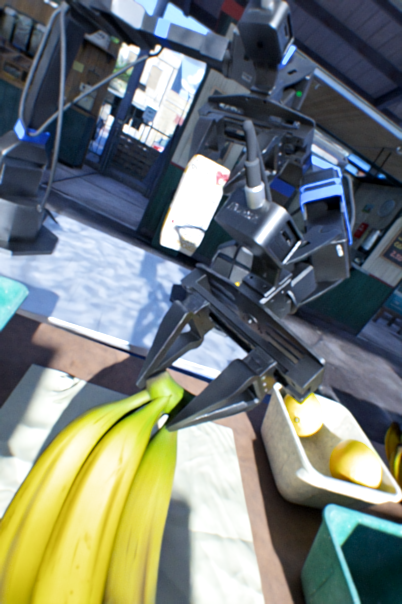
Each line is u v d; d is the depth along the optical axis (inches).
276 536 11.78
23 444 10.11
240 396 9.14
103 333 18.56
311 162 15.92
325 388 95.67
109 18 16.31
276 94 13.36
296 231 7.28
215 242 147.20
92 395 13.26
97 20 17.48
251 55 12.50
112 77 18.03
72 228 30.51
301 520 13.00
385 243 153.34
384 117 126.40
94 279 23.77
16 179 21.17
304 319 153.93
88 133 189.75
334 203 11.89
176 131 141.30
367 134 104.71
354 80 279.16
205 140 13.71
